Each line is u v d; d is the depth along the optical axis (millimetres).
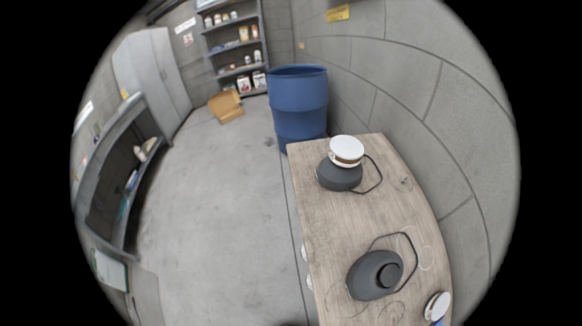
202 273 581
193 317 363
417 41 154
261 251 685
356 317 159
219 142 1311
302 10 788
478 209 105
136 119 957
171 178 1068
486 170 85
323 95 733
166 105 1286
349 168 312
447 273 142
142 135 1170
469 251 101
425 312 94
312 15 669
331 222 301
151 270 498
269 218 806
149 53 586
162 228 744
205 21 828
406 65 250
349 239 272
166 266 559
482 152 94
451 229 192
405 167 375
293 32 1442
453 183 199
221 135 1387
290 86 637
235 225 784
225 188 957
